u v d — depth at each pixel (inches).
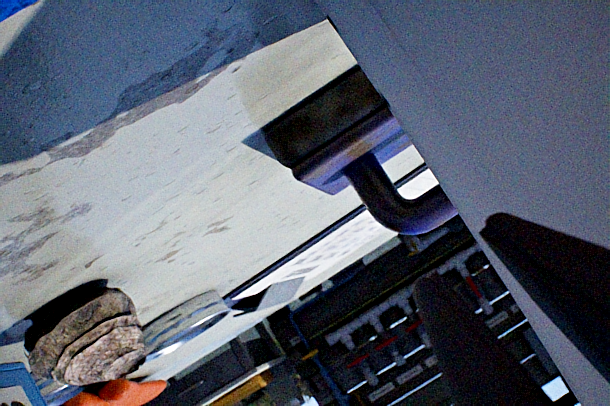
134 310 15.37
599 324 2.37
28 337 14.57
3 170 8.23
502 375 2.46
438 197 12.88
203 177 12.73
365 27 8.37
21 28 6.10
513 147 7.84
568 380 7.89
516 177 7.87
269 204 17.30
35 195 9.37
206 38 8.26
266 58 9.71
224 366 128.03
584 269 2.56
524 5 7.55
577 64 7.40
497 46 7.75
